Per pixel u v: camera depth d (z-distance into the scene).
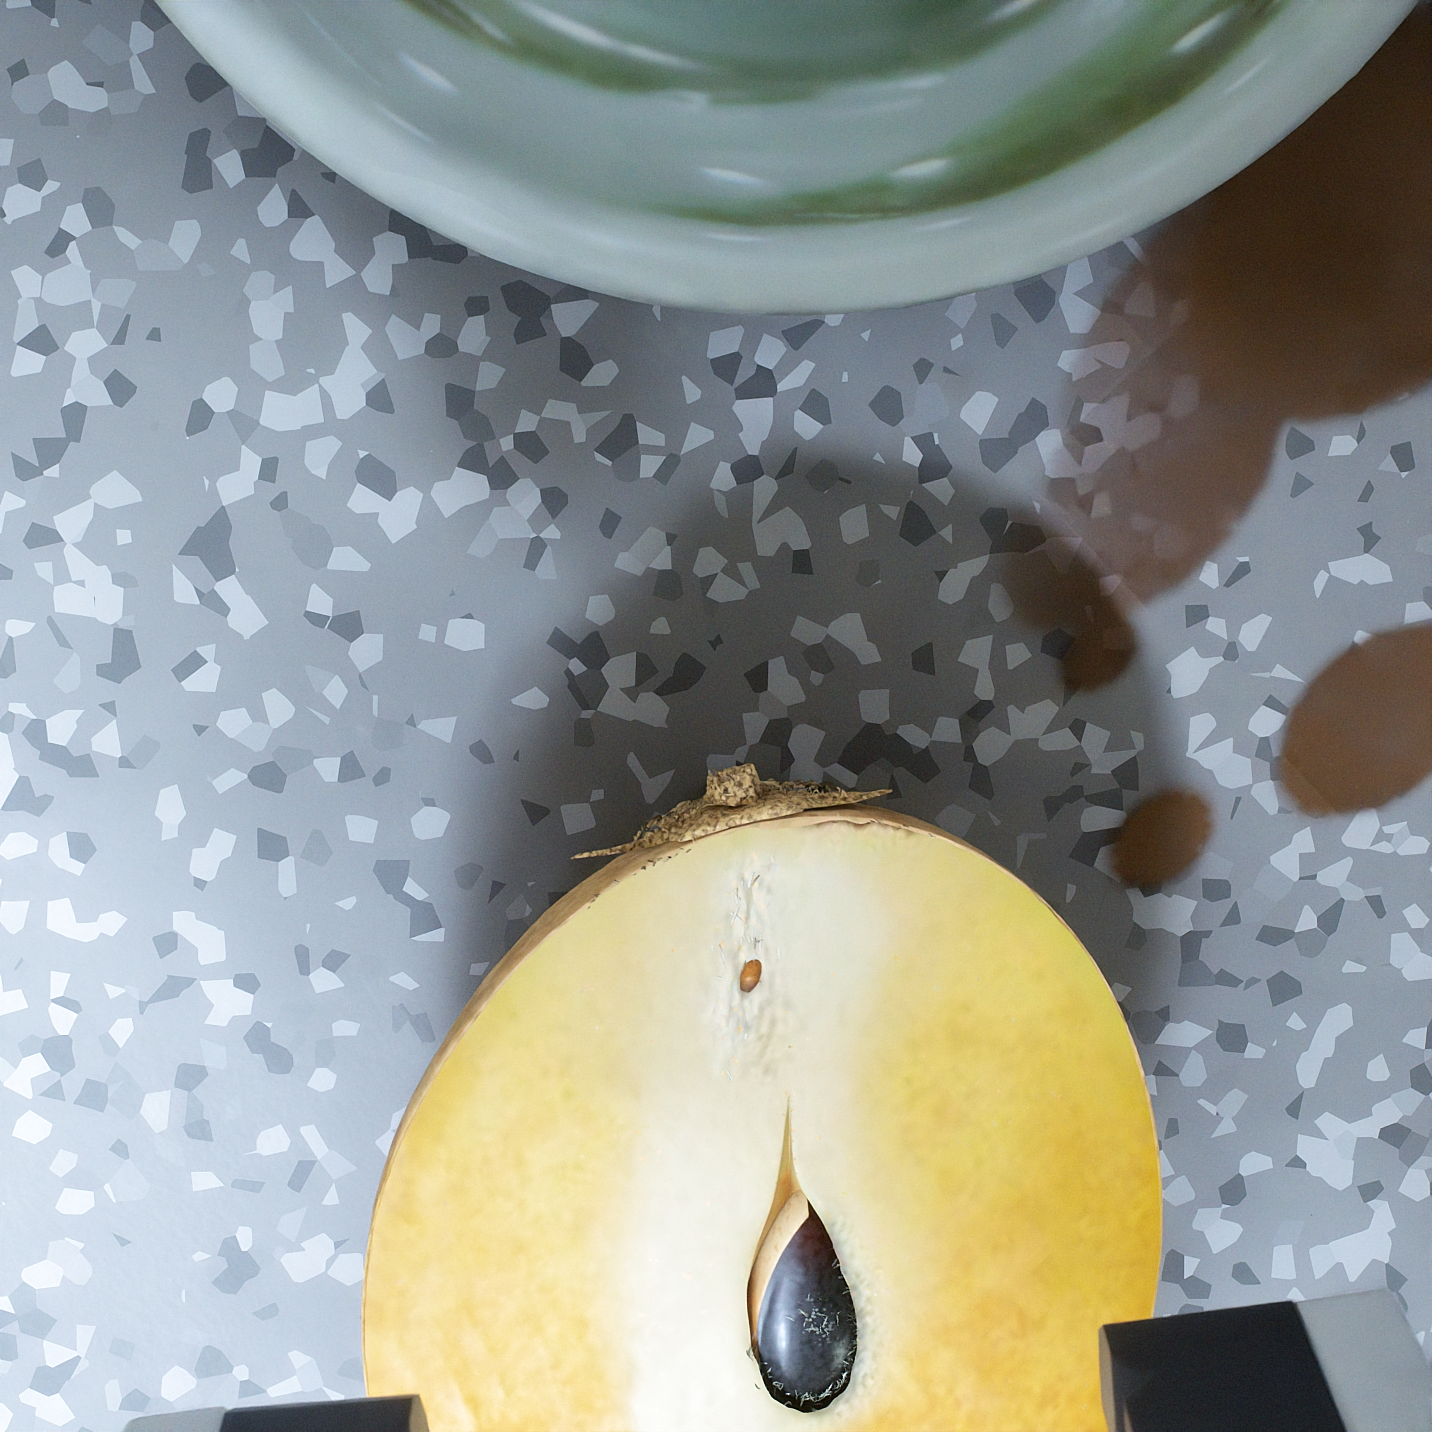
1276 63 0.186
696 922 0.194
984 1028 0.198
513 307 0.208
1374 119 0.211
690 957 0.194
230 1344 0.226
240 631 0.212
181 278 0.205
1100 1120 0.201
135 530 0.209
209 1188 0.223
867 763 0.220
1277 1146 0.232
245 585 0.211
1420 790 0.226
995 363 0.213
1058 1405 0.206
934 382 0.213
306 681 0.213
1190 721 0.222
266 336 0.207
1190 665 0.221
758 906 0.194
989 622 0.218
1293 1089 0.231
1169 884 0.225
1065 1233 0.203
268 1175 0.223
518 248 0.183
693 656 0.216
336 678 0.214
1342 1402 0.139
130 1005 0.218
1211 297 0.213
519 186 0.183
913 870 0.195
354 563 0.212
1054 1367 0.205
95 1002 0.218
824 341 0.211
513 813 0.218
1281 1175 0.233
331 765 0.215
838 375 0.212
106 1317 0.225
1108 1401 0.150
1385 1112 0.232
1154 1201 0.203
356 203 0.205
